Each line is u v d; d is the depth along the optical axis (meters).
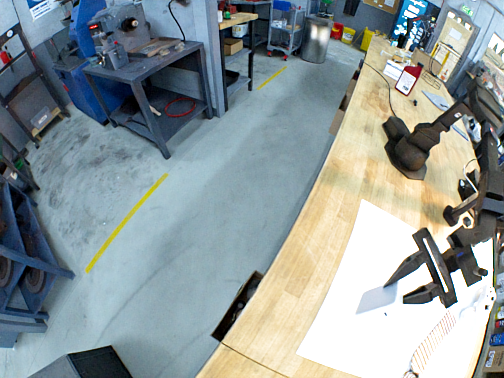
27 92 1.513
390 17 2.690
